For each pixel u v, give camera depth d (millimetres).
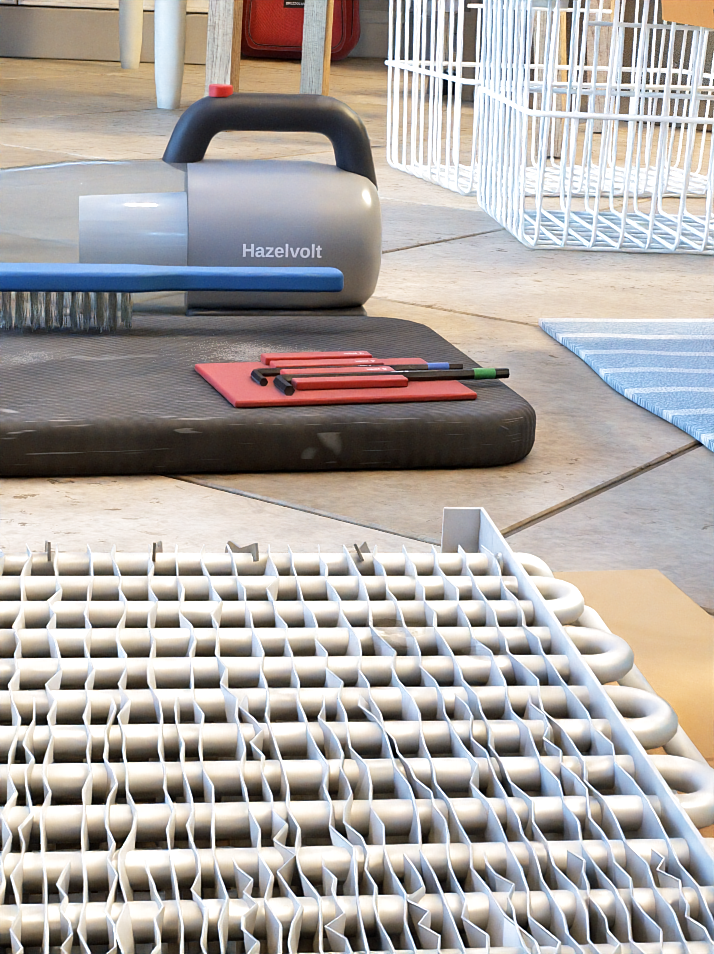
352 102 2932
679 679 645
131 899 410
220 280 1055
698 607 717
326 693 510
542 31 2257
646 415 1045
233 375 948
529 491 887
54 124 2385
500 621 584
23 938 389
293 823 434
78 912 392
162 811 438
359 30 3848
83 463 866
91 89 2918
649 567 787
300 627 576
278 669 529
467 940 394
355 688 513
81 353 997
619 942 387
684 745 524
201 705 503
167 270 1049
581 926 401
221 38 2368
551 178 2061
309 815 442
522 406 934
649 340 1227
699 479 923
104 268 1045
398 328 1104
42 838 417
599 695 510
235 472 893
